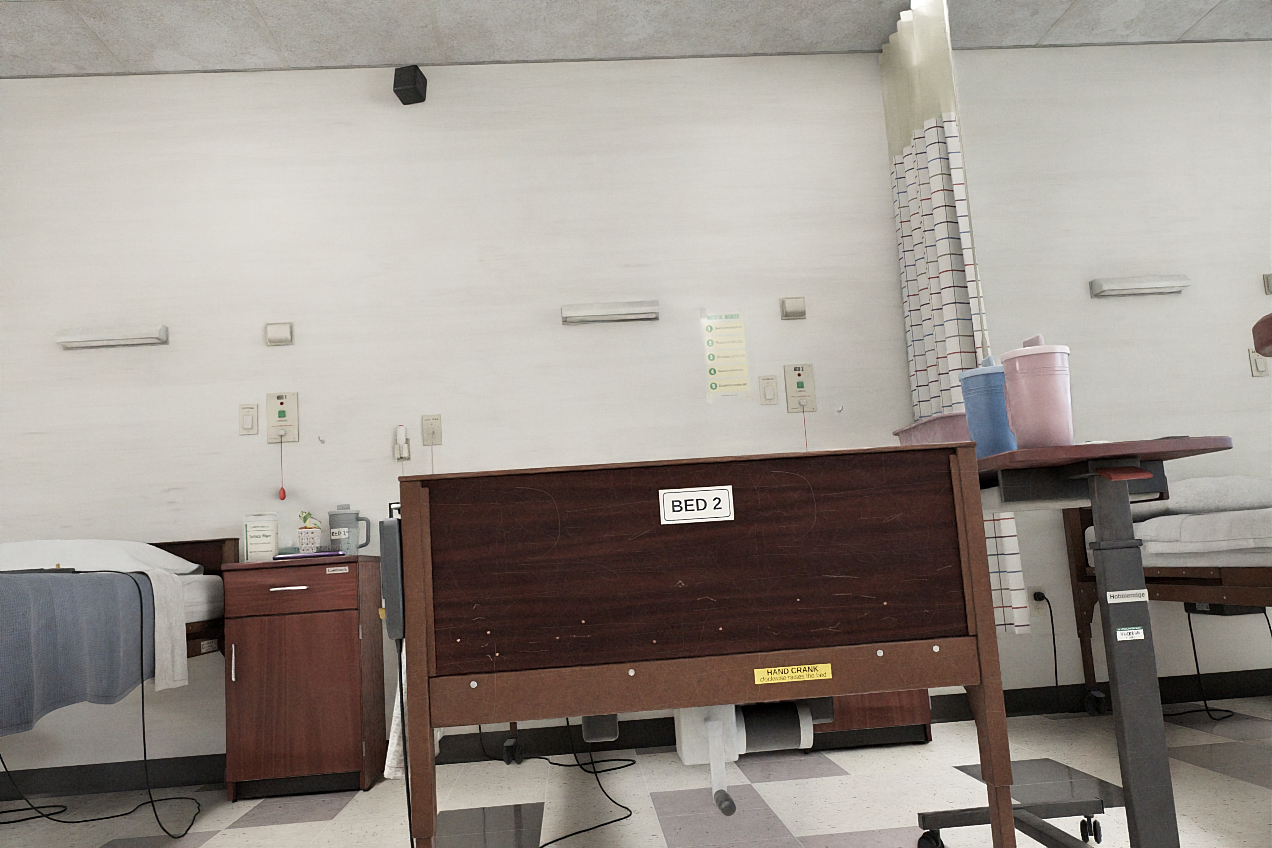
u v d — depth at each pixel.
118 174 3.933
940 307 3.634
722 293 4.034
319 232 3.956
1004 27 4.096
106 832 2.991
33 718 2.186
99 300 3.860
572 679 1.566
